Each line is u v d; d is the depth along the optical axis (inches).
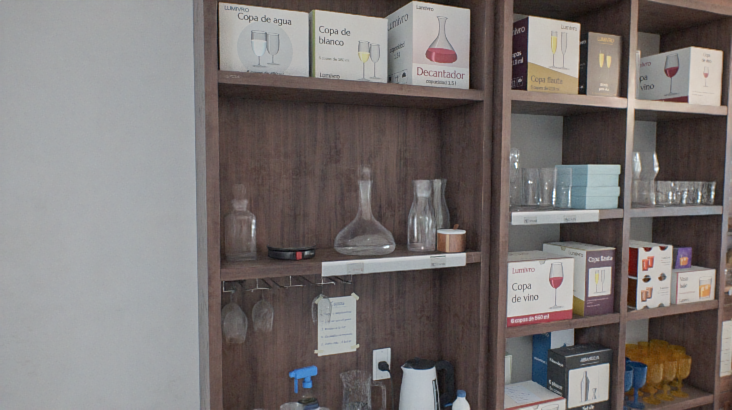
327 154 75.76
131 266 67.35
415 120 80.89
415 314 83.03
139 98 66.48
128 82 65.88
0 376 62.56
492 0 71.85
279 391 75.21
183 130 68.74
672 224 98.80
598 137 85.38
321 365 77.44
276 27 64.08
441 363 78.90
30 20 61.49
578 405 81.35
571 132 90.68
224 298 71.39
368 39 69.13
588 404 82.15
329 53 67.20
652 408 86.76
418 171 81.64
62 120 63.38
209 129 58.62
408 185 81.12
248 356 73.16
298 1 72.75
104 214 65.77
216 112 58.80
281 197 73.56
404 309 82.21
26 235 62.69
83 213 64.87
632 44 79.72
